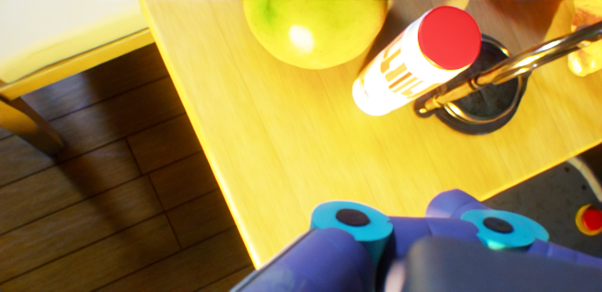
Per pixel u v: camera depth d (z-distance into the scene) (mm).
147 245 974
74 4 554
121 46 633
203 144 318
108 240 964
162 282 971
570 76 359
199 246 988
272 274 77
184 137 1004
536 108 353
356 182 328
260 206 317
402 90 269
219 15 325
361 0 275
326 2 271
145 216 978
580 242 845
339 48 286
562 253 96
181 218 988
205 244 990
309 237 89
